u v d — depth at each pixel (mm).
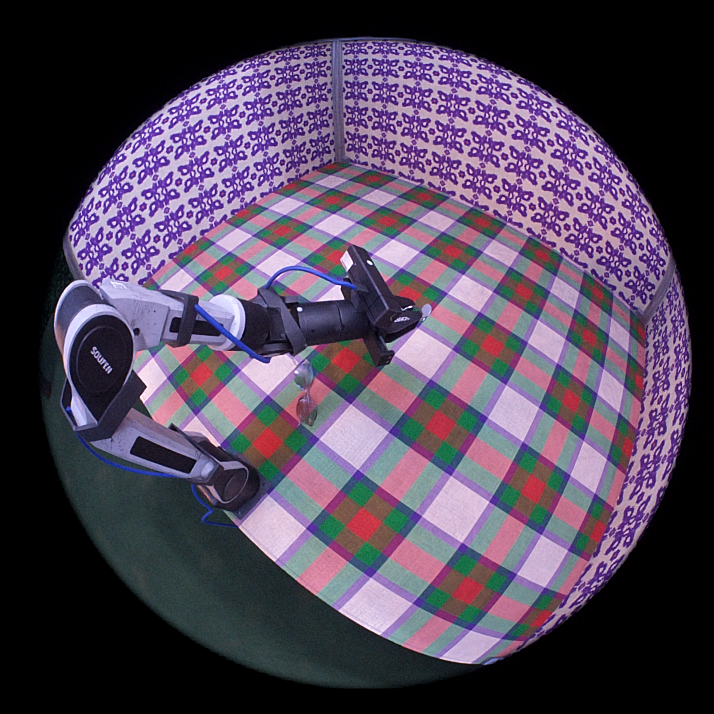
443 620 355
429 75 588
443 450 516
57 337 128
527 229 851
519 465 495
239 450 514
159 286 740
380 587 396
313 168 1048
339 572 410
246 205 922
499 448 514
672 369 401
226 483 345
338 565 416
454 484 484
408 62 566
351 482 490
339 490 482
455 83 571
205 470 317
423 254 774
